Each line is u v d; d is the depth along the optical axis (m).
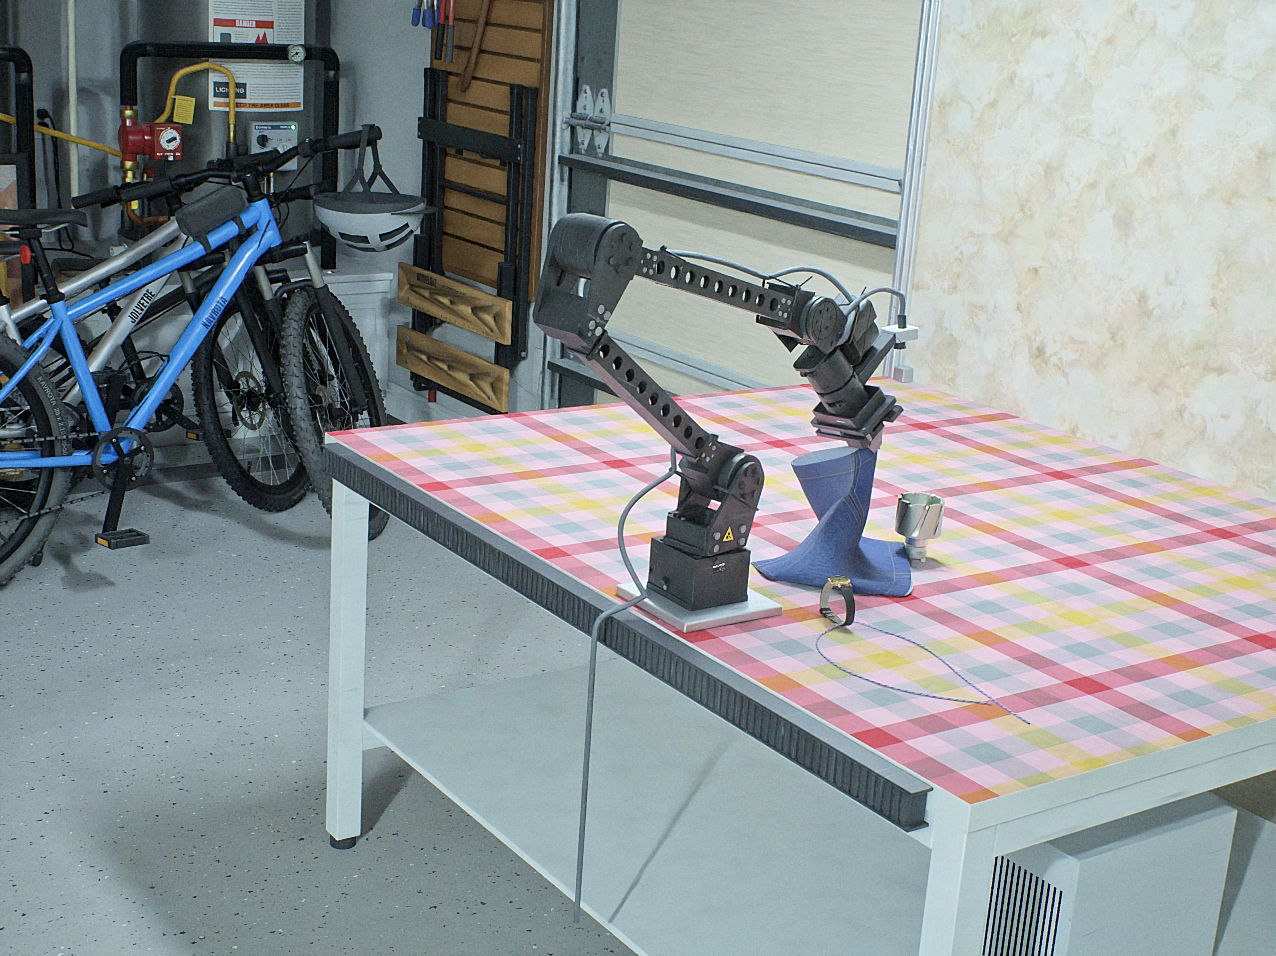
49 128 5.619
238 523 4.750
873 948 2.476
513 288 5.066
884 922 2.545
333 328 4.524
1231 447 2.982
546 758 2.977
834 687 2.065
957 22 3.381
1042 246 3.270
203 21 5.321
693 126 4.297
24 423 4.685
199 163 5.438
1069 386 3.253
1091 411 3.218
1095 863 2.243
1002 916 2.344
